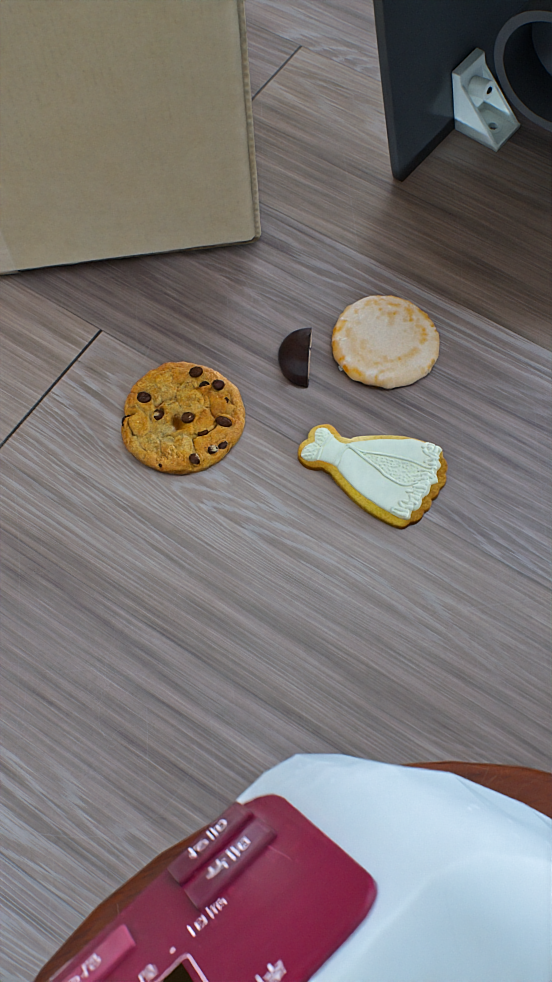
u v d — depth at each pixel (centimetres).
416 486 80.0
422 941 21.8
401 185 94.0
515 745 72.5
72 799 71.6
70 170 79.4
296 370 84.1
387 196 93.5
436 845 23.7
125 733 73.5
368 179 94.4
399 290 89.1
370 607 77.1
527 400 84.3
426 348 85.0
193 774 72.2
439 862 22.9
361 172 94.8
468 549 78.9
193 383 84.5
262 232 92.1
